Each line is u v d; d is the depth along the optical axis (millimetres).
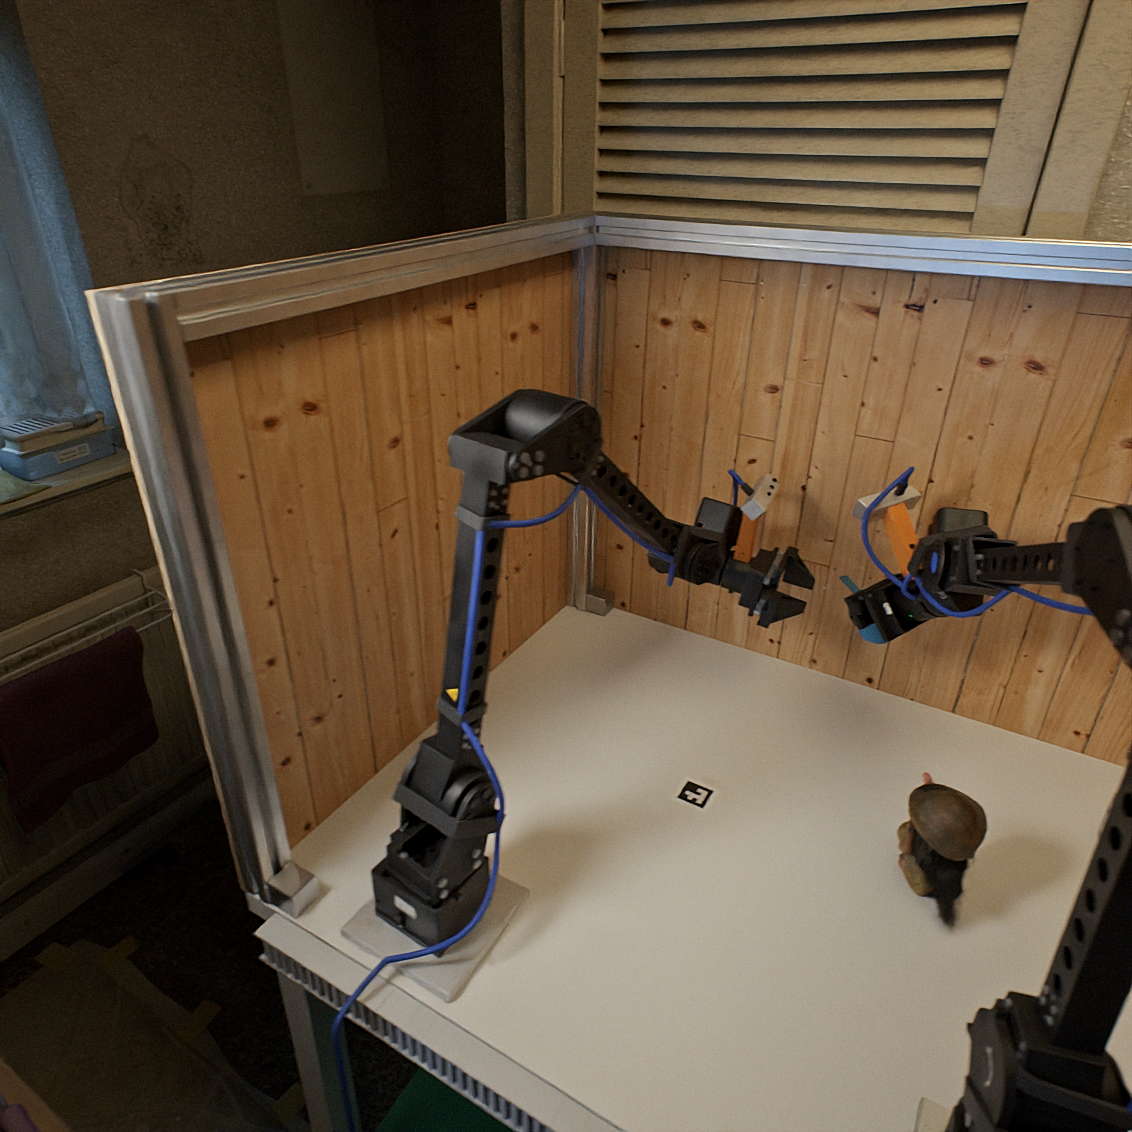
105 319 642
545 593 1427
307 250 2066
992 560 822
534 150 1357
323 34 1951
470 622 763
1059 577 658
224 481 784
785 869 989
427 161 2326
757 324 1159
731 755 1162
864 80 1100
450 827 829
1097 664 1117
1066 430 1022
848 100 1106
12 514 1642
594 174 1336
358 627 1010
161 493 713
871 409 1128
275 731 931
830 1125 746
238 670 810
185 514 710
